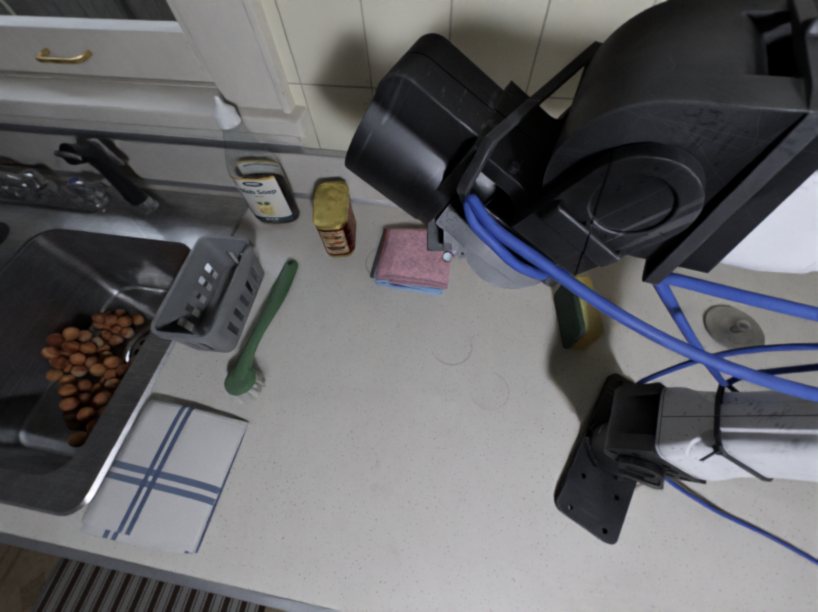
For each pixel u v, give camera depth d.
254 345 0.473
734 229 0.103
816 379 0.459
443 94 0.130
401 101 0.134
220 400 0.474
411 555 0.380
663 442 0.278
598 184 0.102
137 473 0.417
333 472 0.424
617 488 0.395
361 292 0.554
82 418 0.565
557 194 0.112
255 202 0.582
